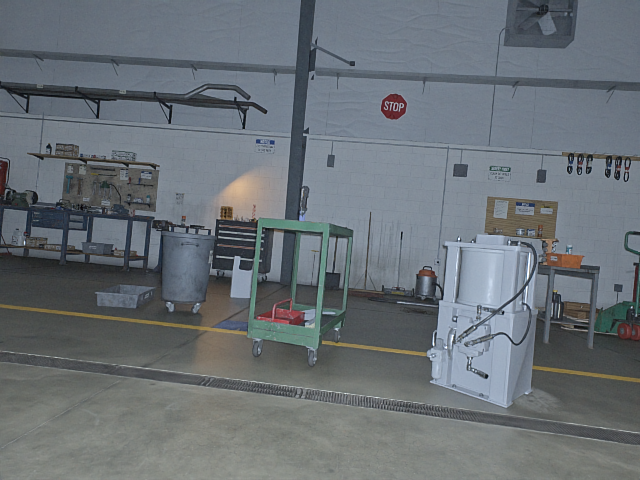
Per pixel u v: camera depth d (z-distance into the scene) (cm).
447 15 715.2
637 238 668.8
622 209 671.4
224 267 674.4
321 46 736.6
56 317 320.3
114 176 751.8
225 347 278.6
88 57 750.8
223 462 139.6
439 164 699.4
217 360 248.9
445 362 240.6
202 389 201.5
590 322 396.2
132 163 735.8
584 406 230.1
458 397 224.1
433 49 718.7
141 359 238.2
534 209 682.7
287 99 739.1
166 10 763.0
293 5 739.4
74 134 762.1
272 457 145.5
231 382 214.7
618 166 663.1
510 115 702.7
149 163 720.8
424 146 699.5
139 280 575.3
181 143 742.8
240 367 239.7
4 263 630.2
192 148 740.7
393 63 725.0
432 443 167.6
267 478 132.7
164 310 383.8
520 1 685.4
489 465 154.6
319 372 243.9
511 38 679.2
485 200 691.6
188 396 191.6
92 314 340.9
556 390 253.8
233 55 753.2
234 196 732.4
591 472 157.5
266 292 571.7
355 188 712.3
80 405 172.9
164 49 765.6
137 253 748.1
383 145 708.7
